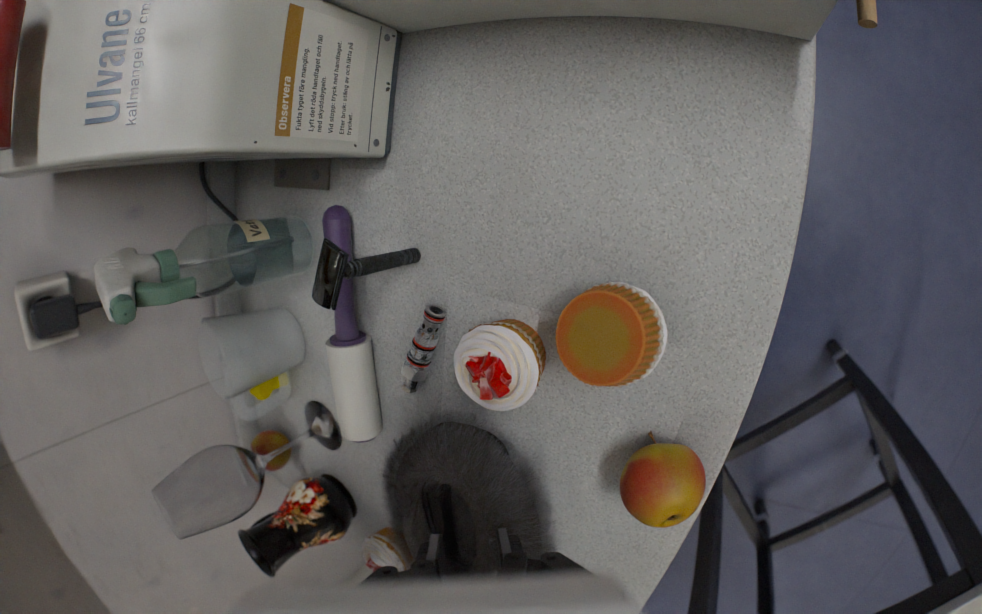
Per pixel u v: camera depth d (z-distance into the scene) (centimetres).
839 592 82.3
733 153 20.7
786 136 18.7
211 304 48.3
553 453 31.8
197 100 17.3
